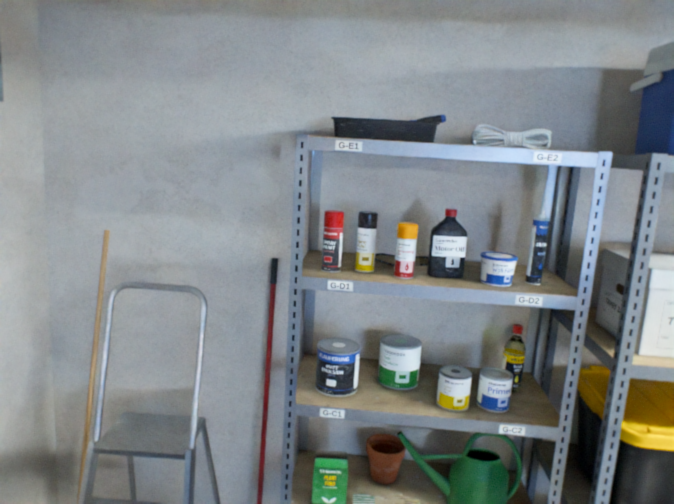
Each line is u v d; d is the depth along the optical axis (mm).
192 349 2261
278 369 2247
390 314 2166
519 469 1947
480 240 2085
